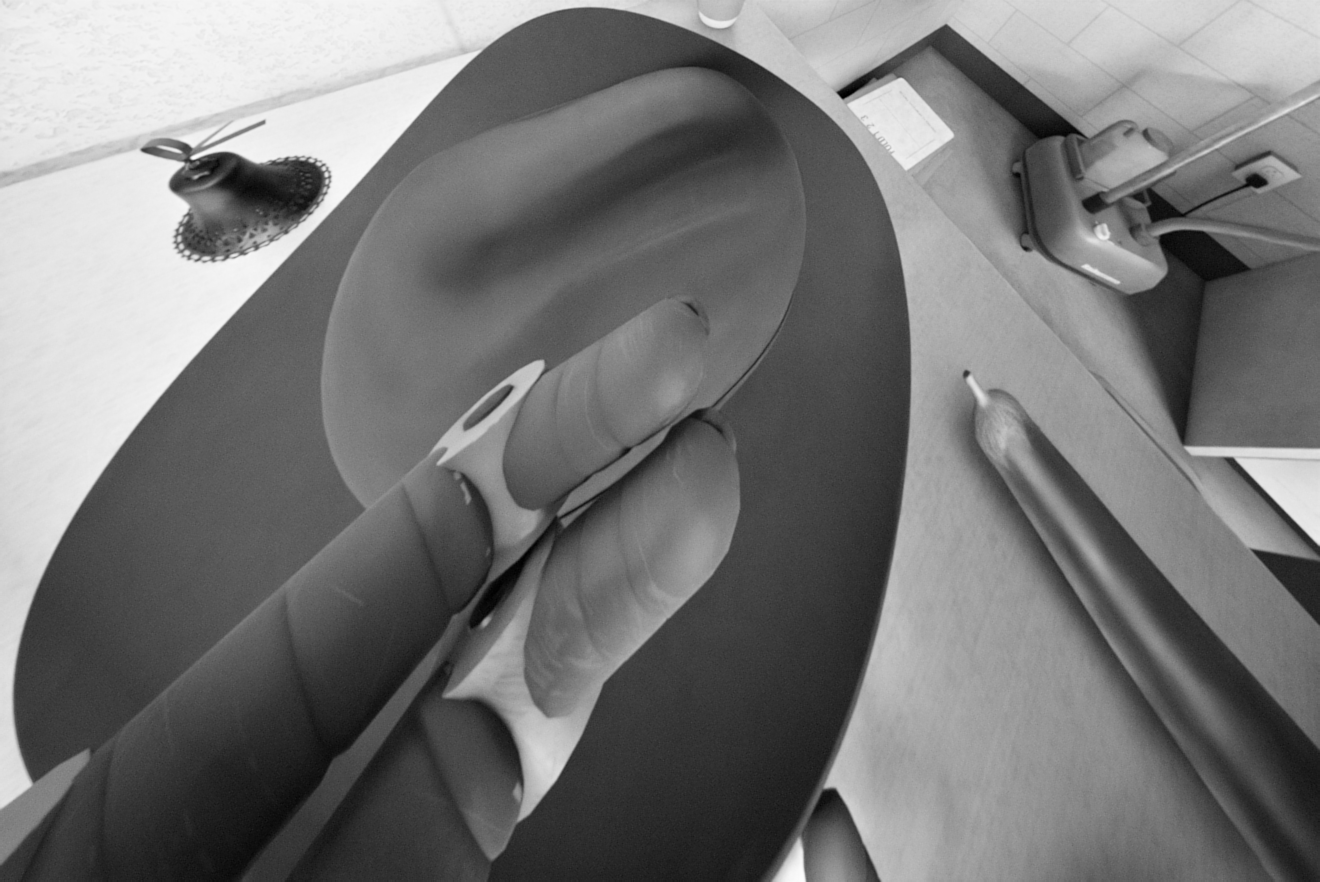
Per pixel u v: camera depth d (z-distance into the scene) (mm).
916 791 154
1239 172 1120
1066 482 200
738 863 102
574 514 151
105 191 222
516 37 275
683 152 168
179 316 196
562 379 54
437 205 128
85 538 149
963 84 1710
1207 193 1223
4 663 133
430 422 109
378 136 276
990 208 1297
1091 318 1117
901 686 170
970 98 1656
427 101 301
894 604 185
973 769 160
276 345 185
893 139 1127
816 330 227
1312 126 1020
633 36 317
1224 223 903
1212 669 168
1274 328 1001
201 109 266
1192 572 216
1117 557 186
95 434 167
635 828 110
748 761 116
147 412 173
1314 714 191
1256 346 1001
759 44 430
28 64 208
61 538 149
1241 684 167
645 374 51
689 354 54
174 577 142
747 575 150
